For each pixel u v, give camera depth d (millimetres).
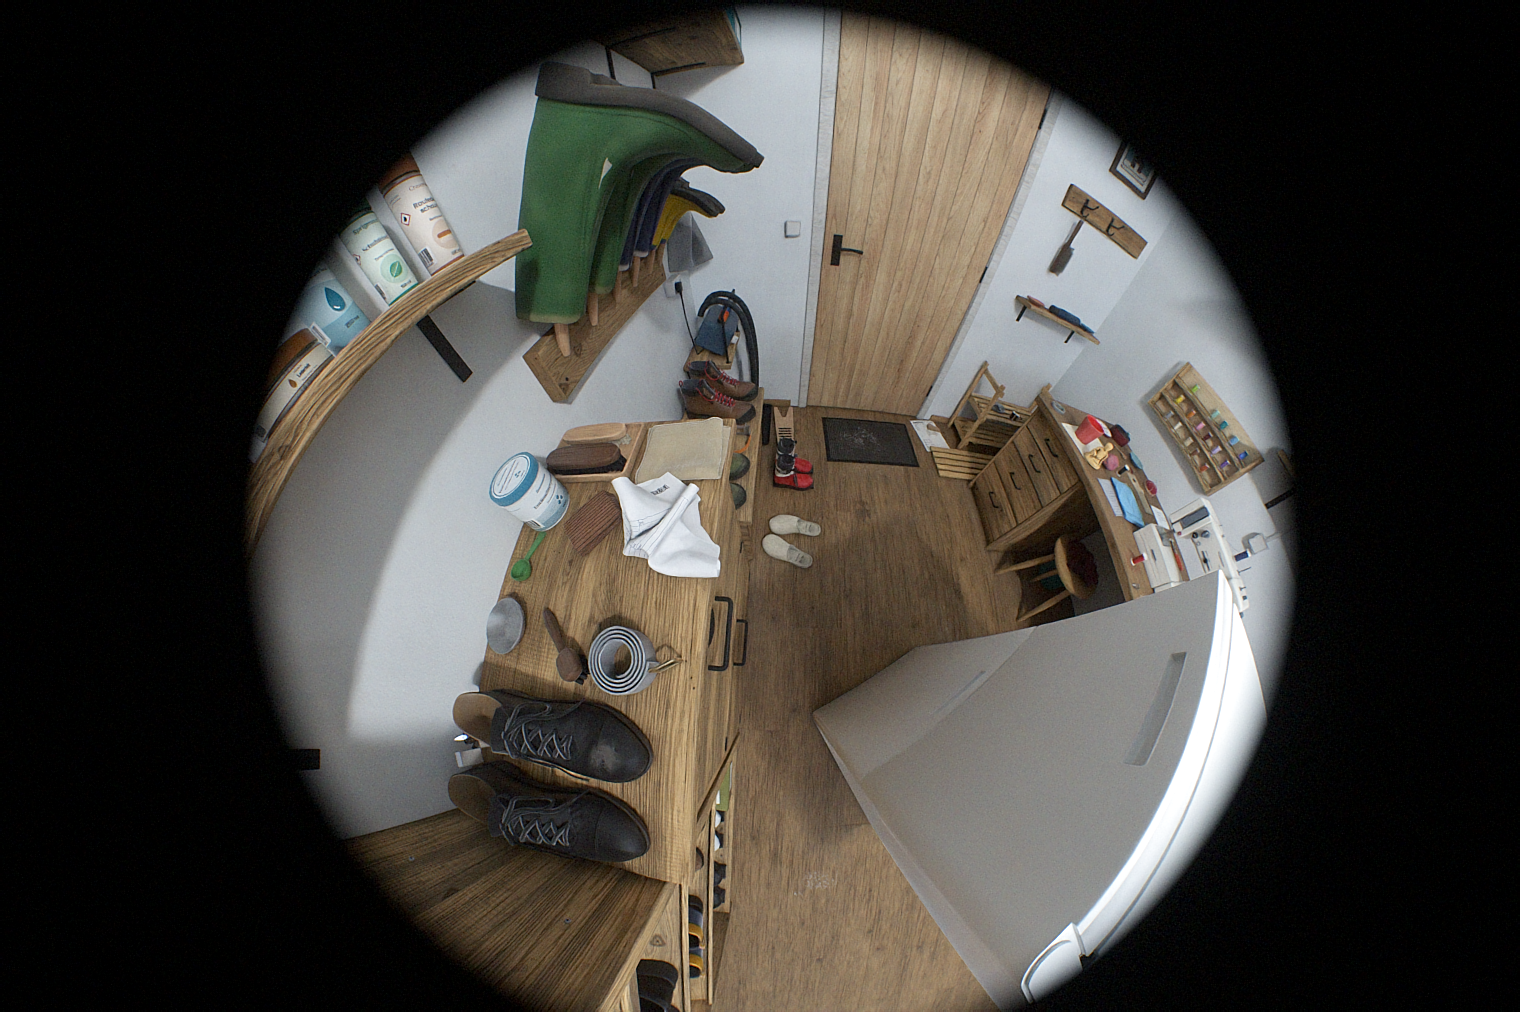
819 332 1318
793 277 1045
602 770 234
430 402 206
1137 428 734
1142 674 160
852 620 1232
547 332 380
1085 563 811
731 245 905
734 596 822
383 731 122
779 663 1159
